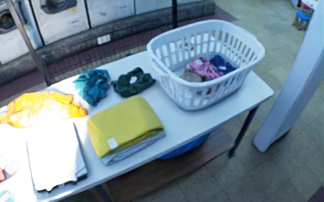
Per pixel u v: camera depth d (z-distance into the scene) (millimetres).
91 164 1031
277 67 2821
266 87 1363
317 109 2350
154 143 1111
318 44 1072
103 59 2872
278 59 2940
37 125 1146
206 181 1850
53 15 2505
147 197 1762
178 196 1768
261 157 1979
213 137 1873
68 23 2696
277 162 1936
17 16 1188
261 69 2778
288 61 2925
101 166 1027
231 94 1320
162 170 1688
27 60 2594
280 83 2620
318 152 1973
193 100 1130
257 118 2272
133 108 1074
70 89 1345
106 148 959
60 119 1162
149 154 1072
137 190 1582
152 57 1107
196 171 1912
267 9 4047
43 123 1178
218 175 1882
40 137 1060
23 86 2583
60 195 920
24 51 2599
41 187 894
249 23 3567
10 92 2519
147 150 1086
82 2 2584
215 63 1434
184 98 1133
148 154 1072
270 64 2855
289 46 3186
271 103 2406
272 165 1919
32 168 946
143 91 1330
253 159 1969
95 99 1241
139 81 1313
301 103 1570
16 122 1112
